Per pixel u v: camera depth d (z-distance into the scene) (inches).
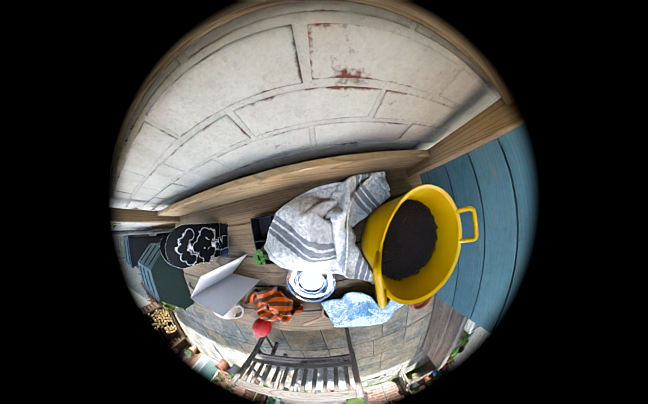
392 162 9.79
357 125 7.44
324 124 7.02
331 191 12.81
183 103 1.99
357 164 9.17
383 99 5.00
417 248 8.73
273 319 9.48
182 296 11.13
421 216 9.14
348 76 3.61
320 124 6.99
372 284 10.87
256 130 5.90
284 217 10.51
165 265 10.43
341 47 2.22
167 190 7.08
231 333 34.27
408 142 10.38
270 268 11.68
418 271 8.37
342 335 37.18
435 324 29.89
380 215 8.87
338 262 11.15
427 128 7.54
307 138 8.26
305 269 9.62
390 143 10.50
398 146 11.26
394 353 31.49
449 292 11.12
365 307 10.56
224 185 8.29
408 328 35.81
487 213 6.69
